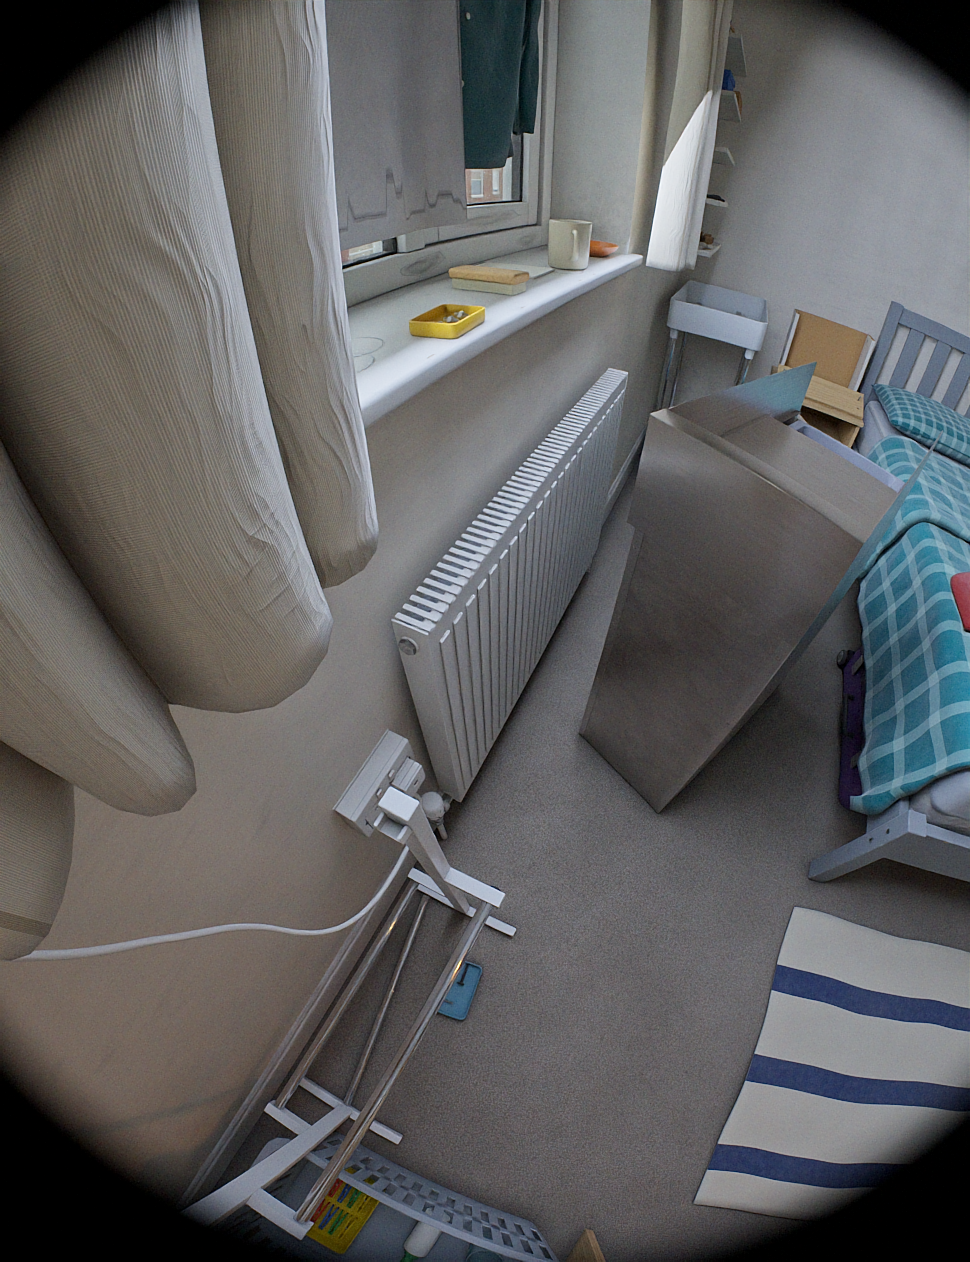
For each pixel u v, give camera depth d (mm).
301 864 571
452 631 619
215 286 102
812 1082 635
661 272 1434
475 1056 747
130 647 167
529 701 1344
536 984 857
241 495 138
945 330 1347
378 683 628
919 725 776
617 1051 749
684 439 558
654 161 923
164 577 133
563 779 1190
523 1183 550
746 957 867
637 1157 579
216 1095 465
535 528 800
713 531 590
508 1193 533
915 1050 620
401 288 659
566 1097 684
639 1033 774
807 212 1375
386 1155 581
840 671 1402
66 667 107
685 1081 689
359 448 219
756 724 1285
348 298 578
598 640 1489
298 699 471
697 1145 582
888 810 785
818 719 1287
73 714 111
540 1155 595
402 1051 426
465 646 671
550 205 969
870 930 855
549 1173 565
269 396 166
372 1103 377
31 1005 192
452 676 663
